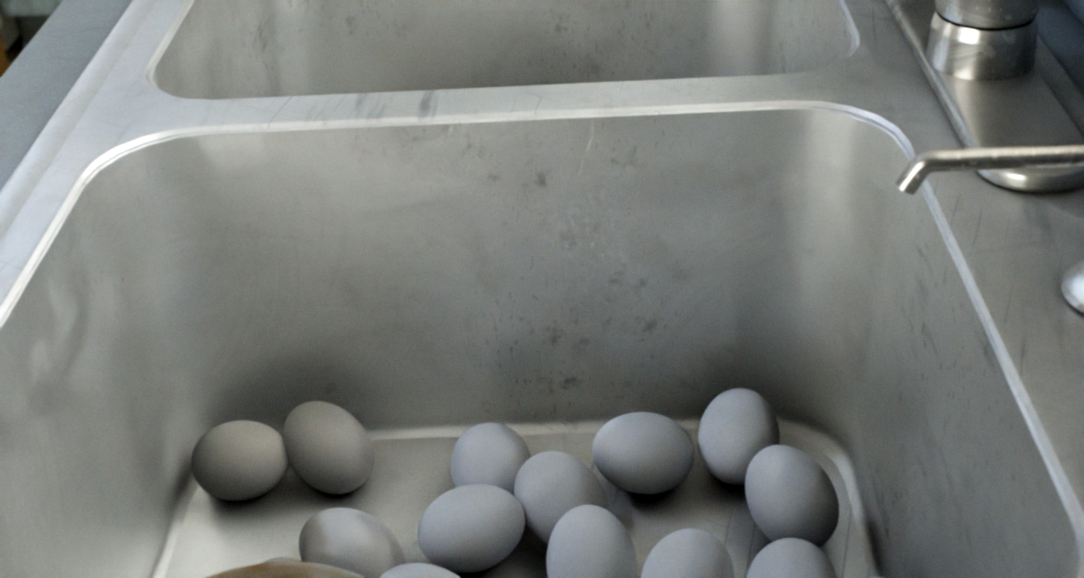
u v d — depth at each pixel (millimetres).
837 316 744
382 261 753
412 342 778
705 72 1114
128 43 817
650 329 771
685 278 755
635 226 739
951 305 579
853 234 717
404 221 740
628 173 724
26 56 816
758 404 744
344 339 778
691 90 721
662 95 717
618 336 774
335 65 1116
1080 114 670
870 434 720
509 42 1106
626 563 659
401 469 781
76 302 653
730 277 754
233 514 757
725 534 723
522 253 749
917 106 691
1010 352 516
